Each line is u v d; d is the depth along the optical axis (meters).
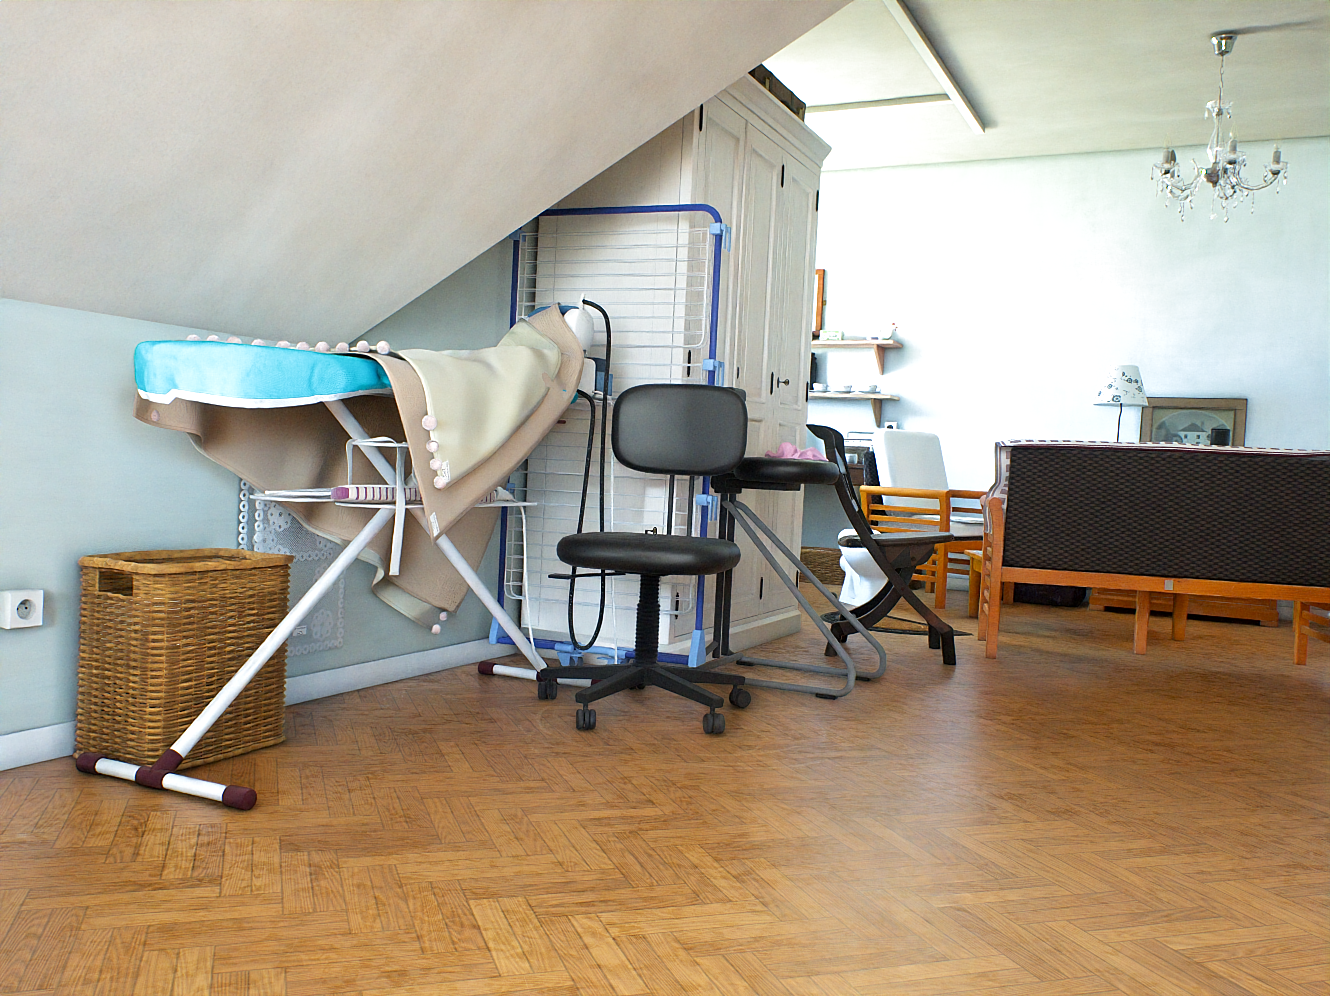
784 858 1.974
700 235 3.699
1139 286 6.413
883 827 2.175
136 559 2.492
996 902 1.817
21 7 1.796
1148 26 4.694
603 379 3.362
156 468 2.553
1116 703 3.531
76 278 2.290
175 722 2.305
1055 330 6.610
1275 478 4.033
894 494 6.052
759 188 4.131
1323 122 5.791
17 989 1.376
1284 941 1.716
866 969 1.548
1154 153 6.375
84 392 2.381
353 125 2.446
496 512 3.434
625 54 2.847
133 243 2.313
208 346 2.109
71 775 2.252
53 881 1.714
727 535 3.755
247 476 2.622
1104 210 6.490
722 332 3.907
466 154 2.757
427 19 2.347
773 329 4.336
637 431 3.278
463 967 1.494
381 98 2.437
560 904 1.721
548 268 3.843
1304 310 6.063
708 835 2.077
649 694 3.318
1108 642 4.899
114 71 1.986
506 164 2.887
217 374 2.112
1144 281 6.402
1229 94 5.450
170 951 1.499
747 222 4.045
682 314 3.632
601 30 2.719
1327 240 6.015
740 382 4.066
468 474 2.621
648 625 3.062
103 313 2.409
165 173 2.227
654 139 3.671
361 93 2.390
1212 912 1.820
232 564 2.403
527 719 2.926
